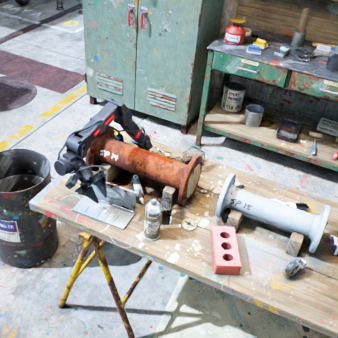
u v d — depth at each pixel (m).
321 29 3.132
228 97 3.471
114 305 2.256
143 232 1.664
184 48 3.137
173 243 1.631
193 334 2.160
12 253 2.312
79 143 1.563
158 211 1.548
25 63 4.432
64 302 2.169
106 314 2.211
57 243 2.511
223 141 3.582
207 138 3.598
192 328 2.186
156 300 2.302
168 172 1.722
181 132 3.622
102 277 2.392
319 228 1.519
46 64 4.454
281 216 1.607
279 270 1.569
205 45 3.274
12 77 4.167
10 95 3.890
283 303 1.456
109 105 1.661
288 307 1.446
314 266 1.598
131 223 1.697
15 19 5.404
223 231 1.624
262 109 3.370
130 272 2.435
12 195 2.046
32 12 5.654
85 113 3.755
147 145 1.962
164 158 1.758
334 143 3.279
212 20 3.231
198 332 2.171
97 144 1.811
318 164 3.137
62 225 2.679
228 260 1.560
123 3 3.150
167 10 3.031
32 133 3.447
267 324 2.239
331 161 3.085
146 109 3.604
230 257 1.546
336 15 3.037
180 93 3.369
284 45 3.100
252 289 1.492
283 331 2.214
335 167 3.090
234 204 1.665
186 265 1.553
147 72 3.394
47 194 1.791
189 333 2.162
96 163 1.870
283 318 2.274
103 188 1.611
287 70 2.805
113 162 1.811
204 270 1.541
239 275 1.536
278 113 3.580
